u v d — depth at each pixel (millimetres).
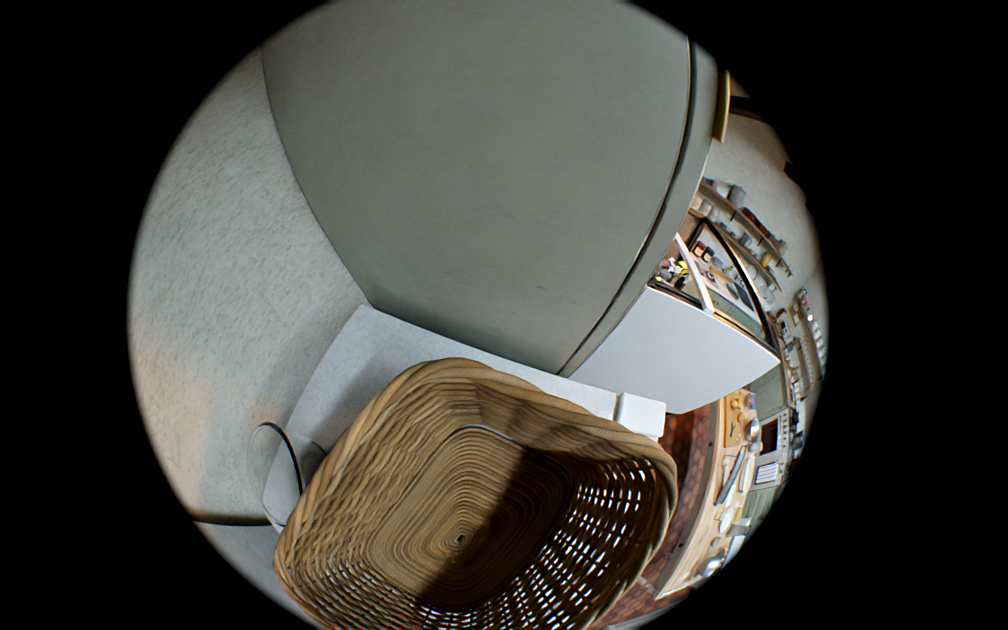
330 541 86
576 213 130
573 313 219
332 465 95
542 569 97
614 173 92
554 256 171
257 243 177
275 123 95
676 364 455
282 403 271
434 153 130
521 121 89
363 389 295
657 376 551
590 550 81
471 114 94
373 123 111
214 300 120
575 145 89
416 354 328
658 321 381
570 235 147
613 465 127
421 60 57
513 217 157
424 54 53
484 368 136
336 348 343
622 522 82
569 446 158
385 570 107
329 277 346
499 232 176
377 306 476
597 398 261
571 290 194
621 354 548
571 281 185
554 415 114
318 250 301
